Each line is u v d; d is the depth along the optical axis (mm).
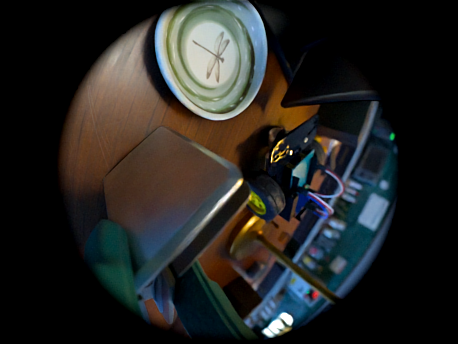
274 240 496
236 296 355
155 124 111
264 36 111
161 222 55
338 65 109
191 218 52
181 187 62
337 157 1569
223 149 168
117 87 85
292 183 187
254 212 211
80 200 95
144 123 106
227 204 68
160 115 111
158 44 71
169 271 64
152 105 104
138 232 56
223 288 380
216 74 116
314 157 197
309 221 1664
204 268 259
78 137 81
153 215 59
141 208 64
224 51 111
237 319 56
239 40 114
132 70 86
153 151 91
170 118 117
